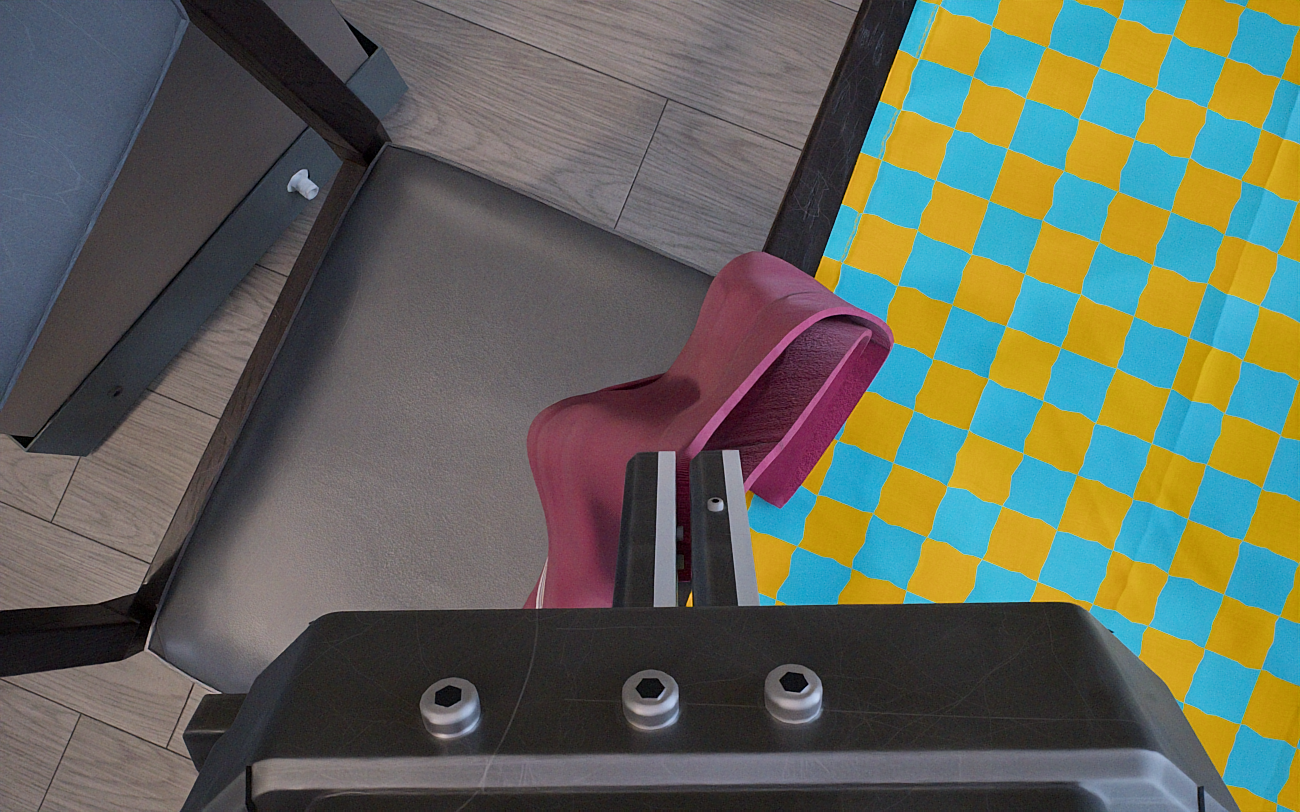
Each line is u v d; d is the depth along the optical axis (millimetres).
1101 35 401
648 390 502
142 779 1116
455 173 711
